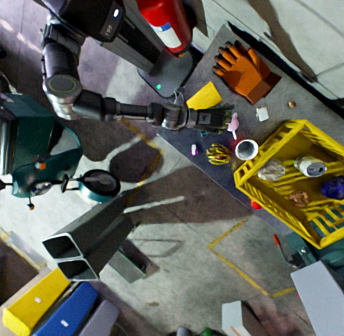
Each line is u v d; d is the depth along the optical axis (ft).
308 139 2.006
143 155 6.066
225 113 1.701
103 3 1.567
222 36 1.944
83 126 6.453
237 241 6.119
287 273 5.938
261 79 1.866
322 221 3.781
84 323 10.940
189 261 7.273
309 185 2.183
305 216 2.341
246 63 1.851
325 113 1.900
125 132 5.958
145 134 5.736
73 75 1.467
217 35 1.955
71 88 1.328
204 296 7.788
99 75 5.492
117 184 6.445
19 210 10.362
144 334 11.039
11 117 4.401
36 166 4.093
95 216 5.442
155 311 9.596
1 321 9.094
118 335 11.491
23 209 10.164
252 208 2.590
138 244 7.942
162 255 7.685
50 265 11.775
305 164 1.832
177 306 8.745
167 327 9.811
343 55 1.214
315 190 2.181
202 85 2.194
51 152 6.164
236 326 6.406
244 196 2.561
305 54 1.491
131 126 5.794
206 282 7.409
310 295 2.143
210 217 6.115
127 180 6.731
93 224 5.246
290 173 2.203
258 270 6.288
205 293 7.691
